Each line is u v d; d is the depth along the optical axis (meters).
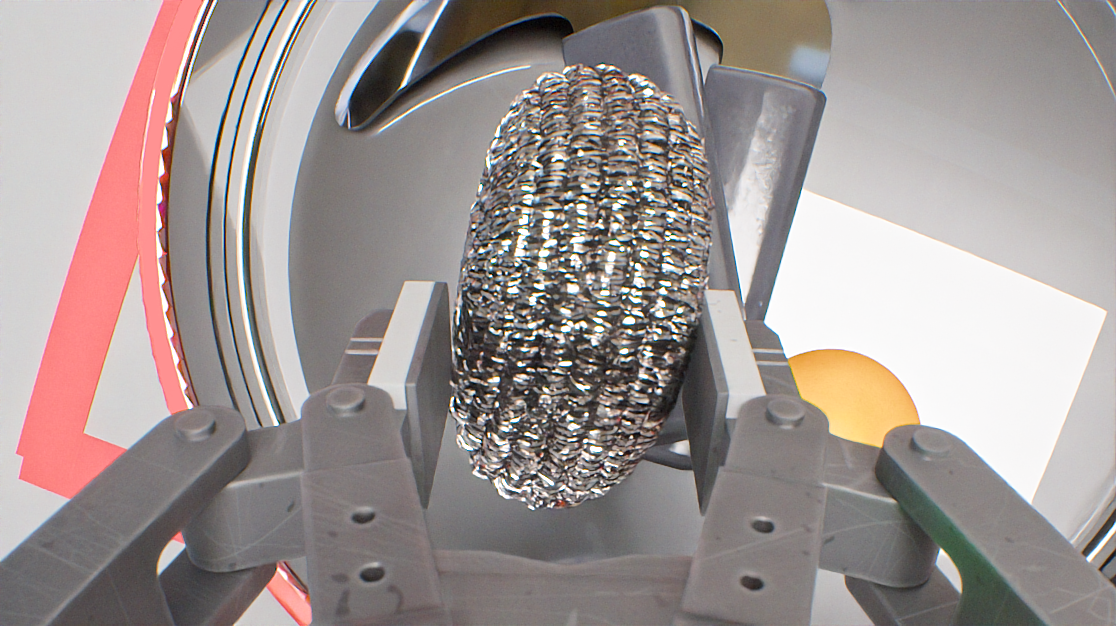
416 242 0.282
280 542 0.121
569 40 0.235
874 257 0.270
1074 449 0.272
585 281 0.128
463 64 0.272
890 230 0.268
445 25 0.259
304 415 0.116
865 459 0.122
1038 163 0.261
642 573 0.099
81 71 0.305
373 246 0.283
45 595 0.090
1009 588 0.097
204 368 0.261
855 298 0.272
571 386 0.133
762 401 0.123
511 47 0.270
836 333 0.274
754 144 0.244
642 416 0.140
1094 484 0.273
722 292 0.151
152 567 0.101
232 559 0.120
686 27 0.229
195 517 0.115
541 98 0.138
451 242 0.281
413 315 0.141
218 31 0.244
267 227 0.285
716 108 0.245
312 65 0.276
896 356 0.273
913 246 0.268
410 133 0.277
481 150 0.276
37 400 0.324
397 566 0.088
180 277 0.253
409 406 0.127
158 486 0.104
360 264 0.284
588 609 0.093
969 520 0.105
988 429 0.274
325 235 0.284
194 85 0.244
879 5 0.258
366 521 0.095
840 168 0.267
